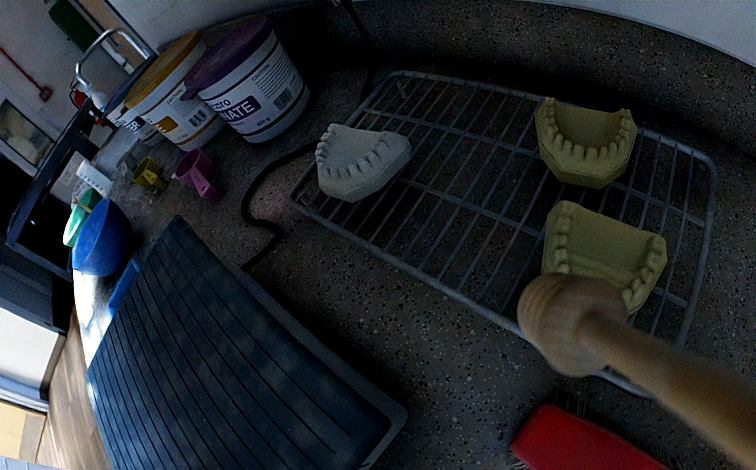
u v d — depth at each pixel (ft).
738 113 0.459
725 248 0.471
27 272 7.616
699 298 0.467
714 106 0.513
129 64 5.212
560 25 0.695
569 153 0.573
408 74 0.996
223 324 0.495
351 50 1.371
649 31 0.518
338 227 0.791
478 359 0.622
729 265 0.452
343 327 0.772
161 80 1.171
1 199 9.862
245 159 1.293
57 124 5.579
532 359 0.579
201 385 0.454
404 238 0.826
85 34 4.396
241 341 0.466
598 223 0.510
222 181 1.288
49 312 7.346
